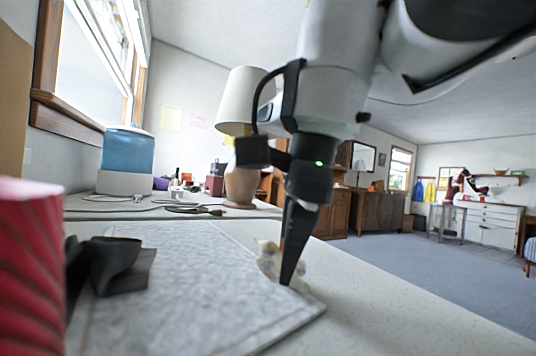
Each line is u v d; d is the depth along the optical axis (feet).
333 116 0.526
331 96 0.523
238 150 0.480
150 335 0.416
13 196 0.211
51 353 0.269
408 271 6.644
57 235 0.269
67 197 1.831
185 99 7.064
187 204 2.097
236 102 2.041
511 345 0.521
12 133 0.701
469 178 11.463
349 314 0.576
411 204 16.252
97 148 2.780
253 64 7.343
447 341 0.510
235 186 2.216
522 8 0.282
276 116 0.654
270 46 6.252
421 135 13.650
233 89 2.103
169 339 0.411
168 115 6.818
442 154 14.711
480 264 8.258
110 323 0.436
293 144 0.638
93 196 1.947
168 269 0.698
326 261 0.962
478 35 0.345
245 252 0.932
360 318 0.563
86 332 0.406
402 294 0.724
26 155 1.300
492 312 4.687
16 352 0.219
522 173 10.929
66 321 0.442
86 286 0.554
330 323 0.529
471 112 9.318
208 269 0.729
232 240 1.088
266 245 0.714
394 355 0.447
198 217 1.659
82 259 0.565
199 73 7.251
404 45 0.461
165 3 5.060
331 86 0.522
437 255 8.880
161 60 6.612
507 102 8.065
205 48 6.710
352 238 10.266
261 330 0.463
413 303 0.672
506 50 0.375
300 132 0.616
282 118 0.604
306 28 0.580
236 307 0.535
